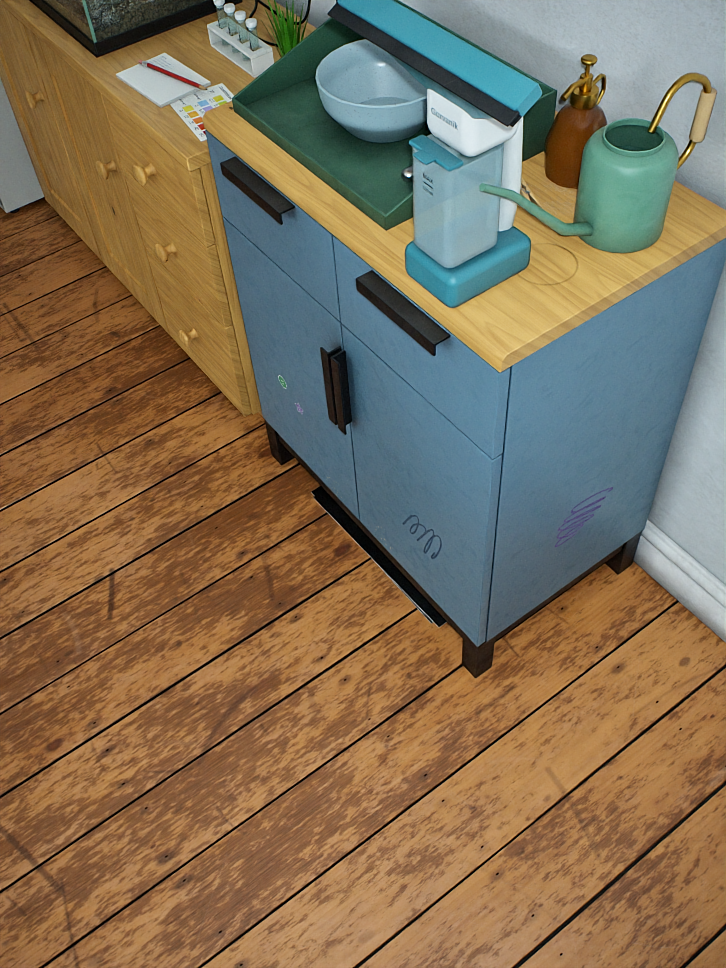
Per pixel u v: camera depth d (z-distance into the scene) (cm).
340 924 147.8
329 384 149.9
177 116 162.8
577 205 119.4
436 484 142.0
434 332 116.4
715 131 121.1
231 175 140.0
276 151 137.1
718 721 164.9
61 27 184.2
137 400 219.6
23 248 256.9
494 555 142.5
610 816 155.8
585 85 119.3
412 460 144.9
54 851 157.0
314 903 149.9
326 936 146.9
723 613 169.6
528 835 154.6
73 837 158.3
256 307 167.3
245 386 198.5
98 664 178.0
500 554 143.4
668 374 139.5
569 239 121.5
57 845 157.6
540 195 127.4
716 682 169.3
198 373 224.0
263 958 145.4
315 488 201.0
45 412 218.8
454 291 111.7
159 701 172.7
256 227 149.0
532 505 139.4
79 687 175.3
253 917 149.1
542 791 159.0
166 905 150.9
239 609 183.8
